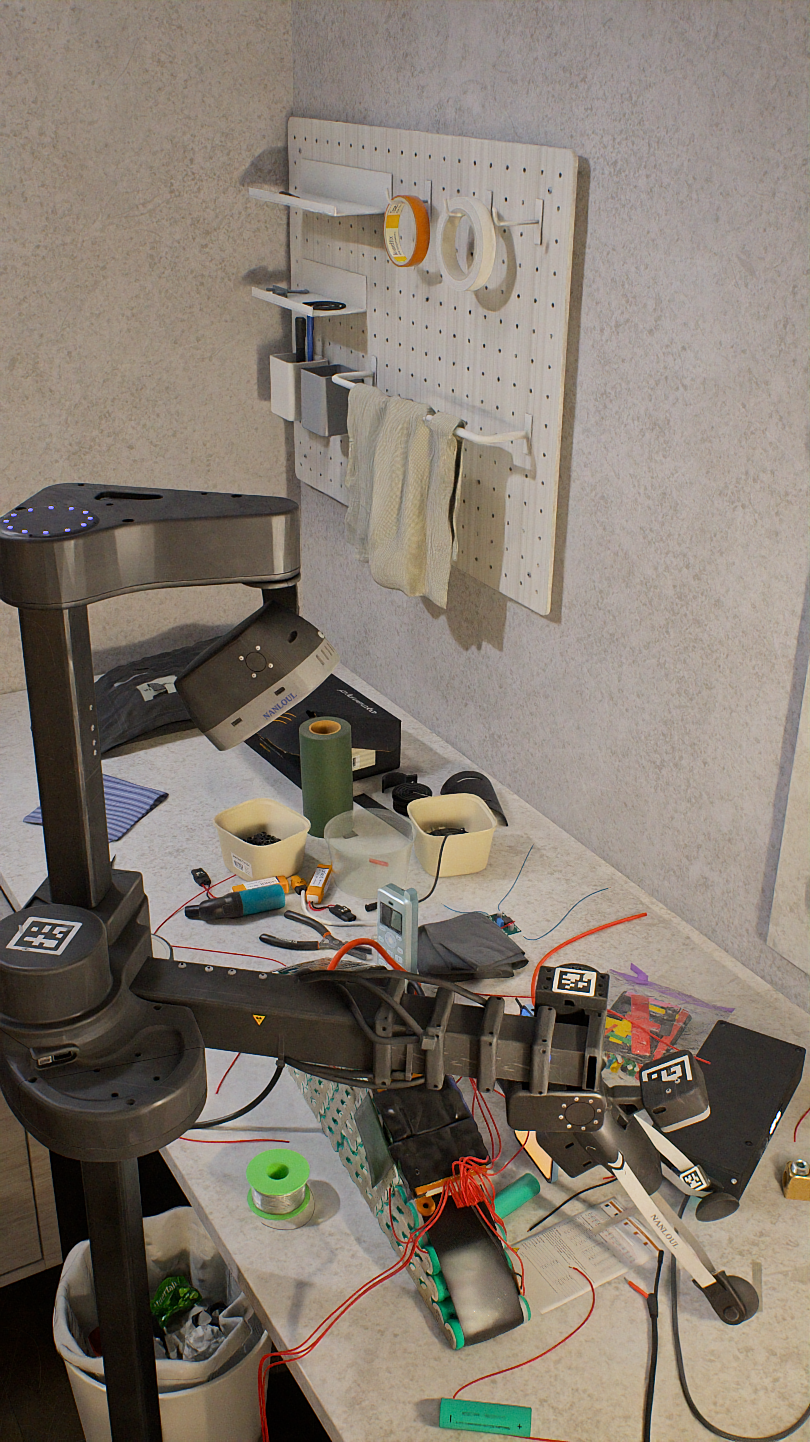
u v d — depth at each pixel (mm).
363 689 2332
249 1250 1254
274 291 2175
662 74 1469
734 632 1552
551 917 1735
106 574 959
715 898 1679
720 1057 1438
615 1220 1289
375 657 2322
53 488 1029
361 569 2299
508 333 1770
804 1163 1315
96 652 2359
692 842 1695
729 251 1439
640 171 1528
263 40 2112
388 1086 1041
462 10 1746
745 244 1417
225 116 2127
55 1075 960
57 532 933
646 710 1719
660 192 1508
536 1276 1231
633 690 1733
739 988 1609
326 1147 1371
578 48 1574
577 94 1592
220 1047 1047
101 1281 1241
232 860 1797
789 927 1542
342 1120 1323
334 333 2168
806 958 1528
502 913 1738
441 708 2164
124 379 2204
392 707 2271
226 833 1776
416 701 2230
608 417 1664
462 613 2050
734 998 1593
